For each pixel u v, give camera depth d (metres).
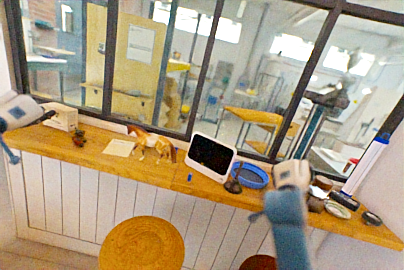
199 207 1.124
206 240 1.211
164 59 2.116
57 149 0.731
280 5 6.217
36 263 1.252
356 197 0.988
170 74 7.839
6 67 0.936
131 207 1.177
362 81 7.146
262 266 0.793
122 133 0.993
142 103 2.269
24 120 0.628
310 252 0.394
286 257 0.399
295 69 6.702
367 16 0.753
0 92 0.986
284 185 0.494
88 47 2.138
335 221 0.731
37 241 1.366
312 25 6.755
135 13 6.709
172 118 3.625
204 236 1.213
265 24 6.841
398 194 0.805
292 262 0.392
